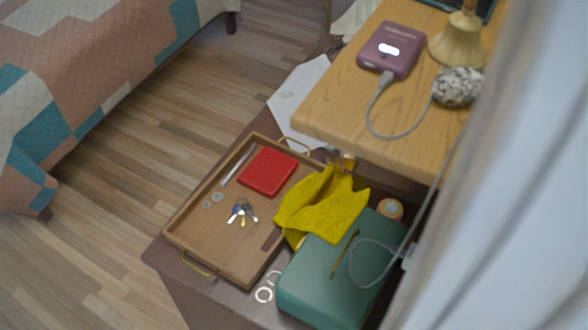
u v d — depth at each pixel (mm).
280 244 894
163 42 2223
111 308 1686
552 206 127
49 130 1763
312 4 3037
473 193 153
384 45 576
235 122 2323
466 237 168
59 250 1841
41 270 1774
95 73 1906
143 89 2490
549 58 103
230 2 2468
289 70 2583
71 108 1839
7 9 2057
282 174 993
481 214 155
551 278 149
